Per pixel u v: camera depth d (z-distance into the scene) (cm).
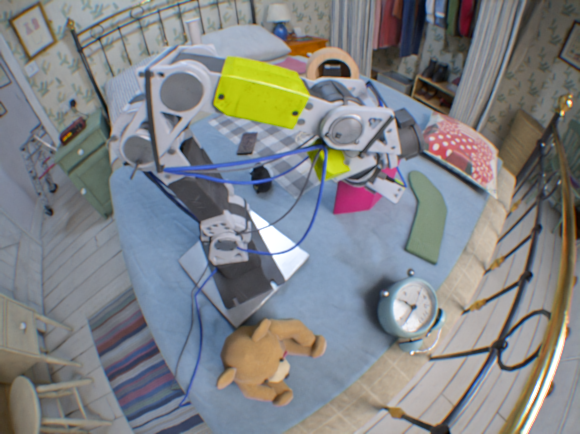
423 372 75.6
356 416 30.1
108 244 122.1
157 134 17.5
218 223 30.2
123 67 102.7
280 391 30.5
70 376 68.0
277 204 56.6
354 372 34.5
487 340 76.6
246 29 115.0
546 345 9.3
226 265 39.5
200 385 33.0
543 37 57.7
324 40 146.7
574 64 47.4
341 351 37.1
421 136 24.2
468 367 71.4
